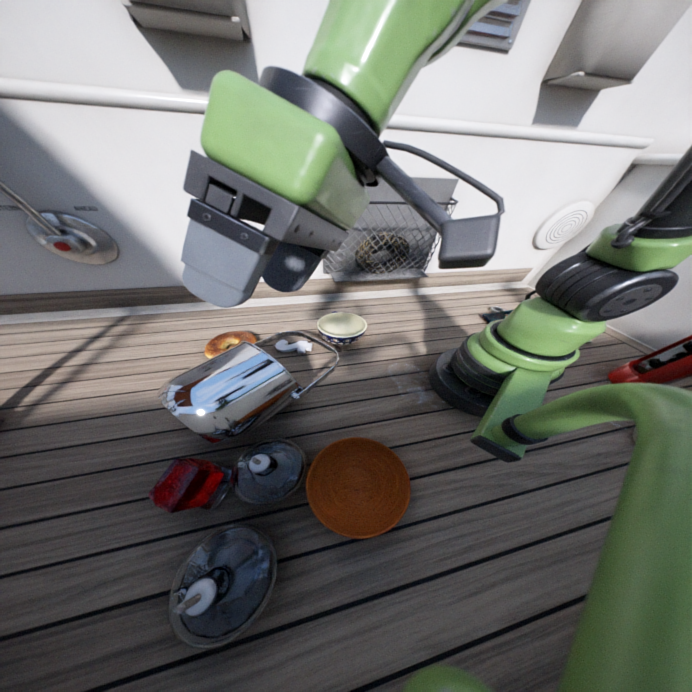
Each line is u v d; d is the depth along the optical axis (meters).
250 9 0.279
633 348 0.558
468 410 0.383
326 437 0.349
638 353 0.543
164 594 0.220
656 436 0.071
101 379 0.418
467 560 0.247
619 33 0.315
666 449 0.066
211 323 0.567
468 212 0.559
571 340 0.258
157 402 0.385
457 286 0.779
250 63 0.312
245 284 0.118
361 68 0.087
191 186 0.098
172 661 0.191
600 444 0.358
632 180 0.552
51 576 0.226
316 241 0.135
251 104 0.079
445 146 0.436
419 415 0.386
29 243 0.433
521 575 0.240
